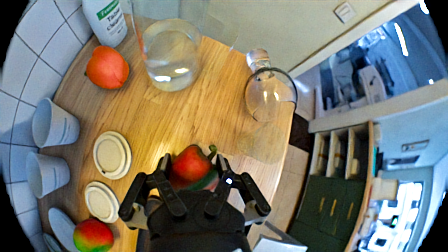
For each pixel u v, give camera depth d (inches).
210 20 24.85
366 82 37.92
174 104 8.98
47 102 2.85
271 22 21.01
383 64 92.45
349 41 15.18
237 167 9.62
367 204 21.20
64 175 4.04
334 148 49.09
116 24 6.24
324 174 57.37
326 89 81.46
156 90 8.70
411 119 14.05
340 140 52.72
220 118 9.93
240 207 9.04
